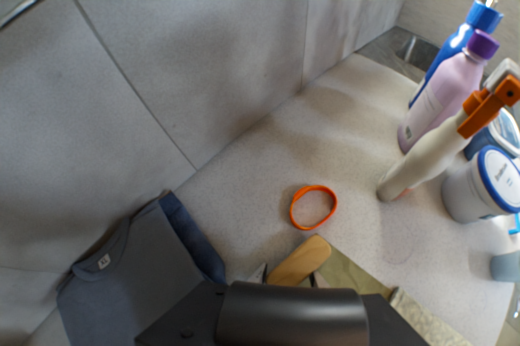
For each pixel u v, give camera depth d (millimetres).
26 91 77
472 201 188
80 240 189
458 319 153
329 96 393
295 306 71
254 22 203
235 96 273
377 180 284
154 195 267
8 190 90
